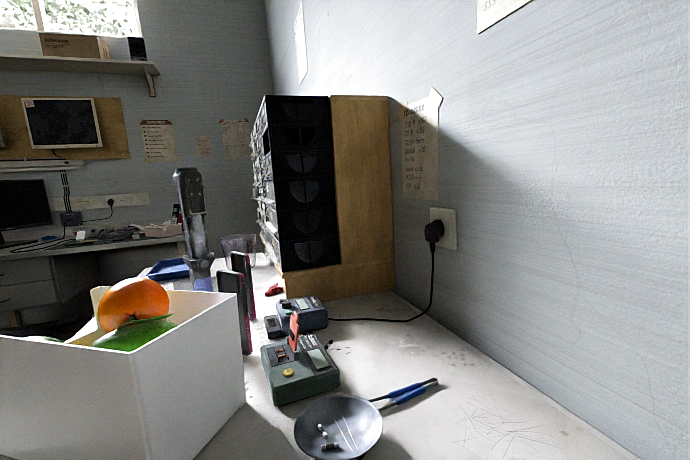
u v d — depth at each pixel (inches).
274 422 17.18
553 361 18.22
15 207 79.78
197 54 97.74
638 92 13.17
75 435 14.17
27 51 85.57
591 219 15.41
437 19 24.33
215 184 103.90
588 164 15.26
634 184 13.63
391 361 22.03
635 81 13.22
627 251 14.15
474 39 21.08
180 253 78.26
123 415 12.92
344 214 32.83
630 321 14.36
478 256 22.95
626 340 14.60
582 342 16.51
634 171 13.58
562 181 16.53
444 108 24.67
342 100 31.27
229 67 100.91
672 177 12.46
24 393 14.76
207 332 15.84
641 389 14.28
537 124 17.50
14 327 89.00
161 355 13.39
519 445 14.84
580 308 16.40
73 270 78.88
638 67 13.09
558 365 17.95
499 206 20.62
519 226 19.33
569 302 16.92
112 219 96.22
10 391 15.07
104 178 94.30
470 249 23.66
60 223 92.40
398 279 35.23
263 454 15.23
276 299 35.02
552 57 16.33
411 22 27.56
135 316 15.27
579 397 17.02
